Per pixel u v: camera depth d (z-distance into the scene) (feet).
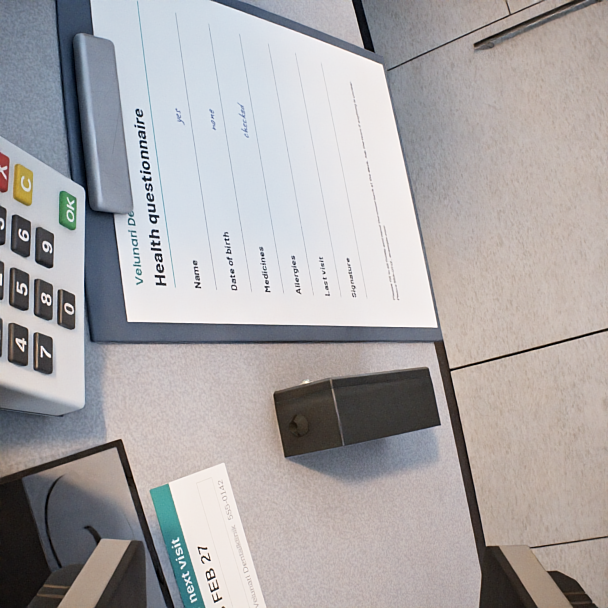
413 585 1.942
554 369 5.834
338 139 2.116
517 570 0.450
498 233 6.071
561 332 5.798
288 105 2.002
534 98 5.863
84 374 1.435
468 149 6.193
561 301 5.794
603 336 5.613
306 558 1.712
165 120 1.697
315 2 2.220
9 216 1.217
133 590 0.466
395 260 2.170
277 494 1.697
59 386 1.261
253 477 1.661
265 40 1.999
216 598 1.517
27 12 1.514
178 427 1.557
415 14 6.421
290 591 1.657
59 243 1.320
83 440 1.402
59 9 1.560
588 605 0.431
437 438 2.146
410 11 6.446
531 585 0.428
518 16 5.904
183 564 1.484
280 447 1.735
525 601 0.408
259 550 1.626
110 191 1.516
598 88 5.572
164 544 1.469
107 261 1.515
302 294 1.877
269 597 1.614
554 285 5.823
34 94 1.488
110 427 1.448
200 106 1.781
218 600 1.519
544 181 5.844
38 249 1.259
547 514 5.869
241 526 1.604
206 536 1.537
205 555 1.525
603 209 5.590
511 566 0.456
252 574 1.594
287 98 2.006
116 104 1.573
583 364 5.704
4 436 1.296
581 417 5.716
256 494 1.656
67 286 1.322
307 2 2.193
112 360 1.485
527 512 5.963
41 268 1.268
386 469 1.968
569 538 5.766
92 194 1.499
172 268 1.621
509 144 5.995
